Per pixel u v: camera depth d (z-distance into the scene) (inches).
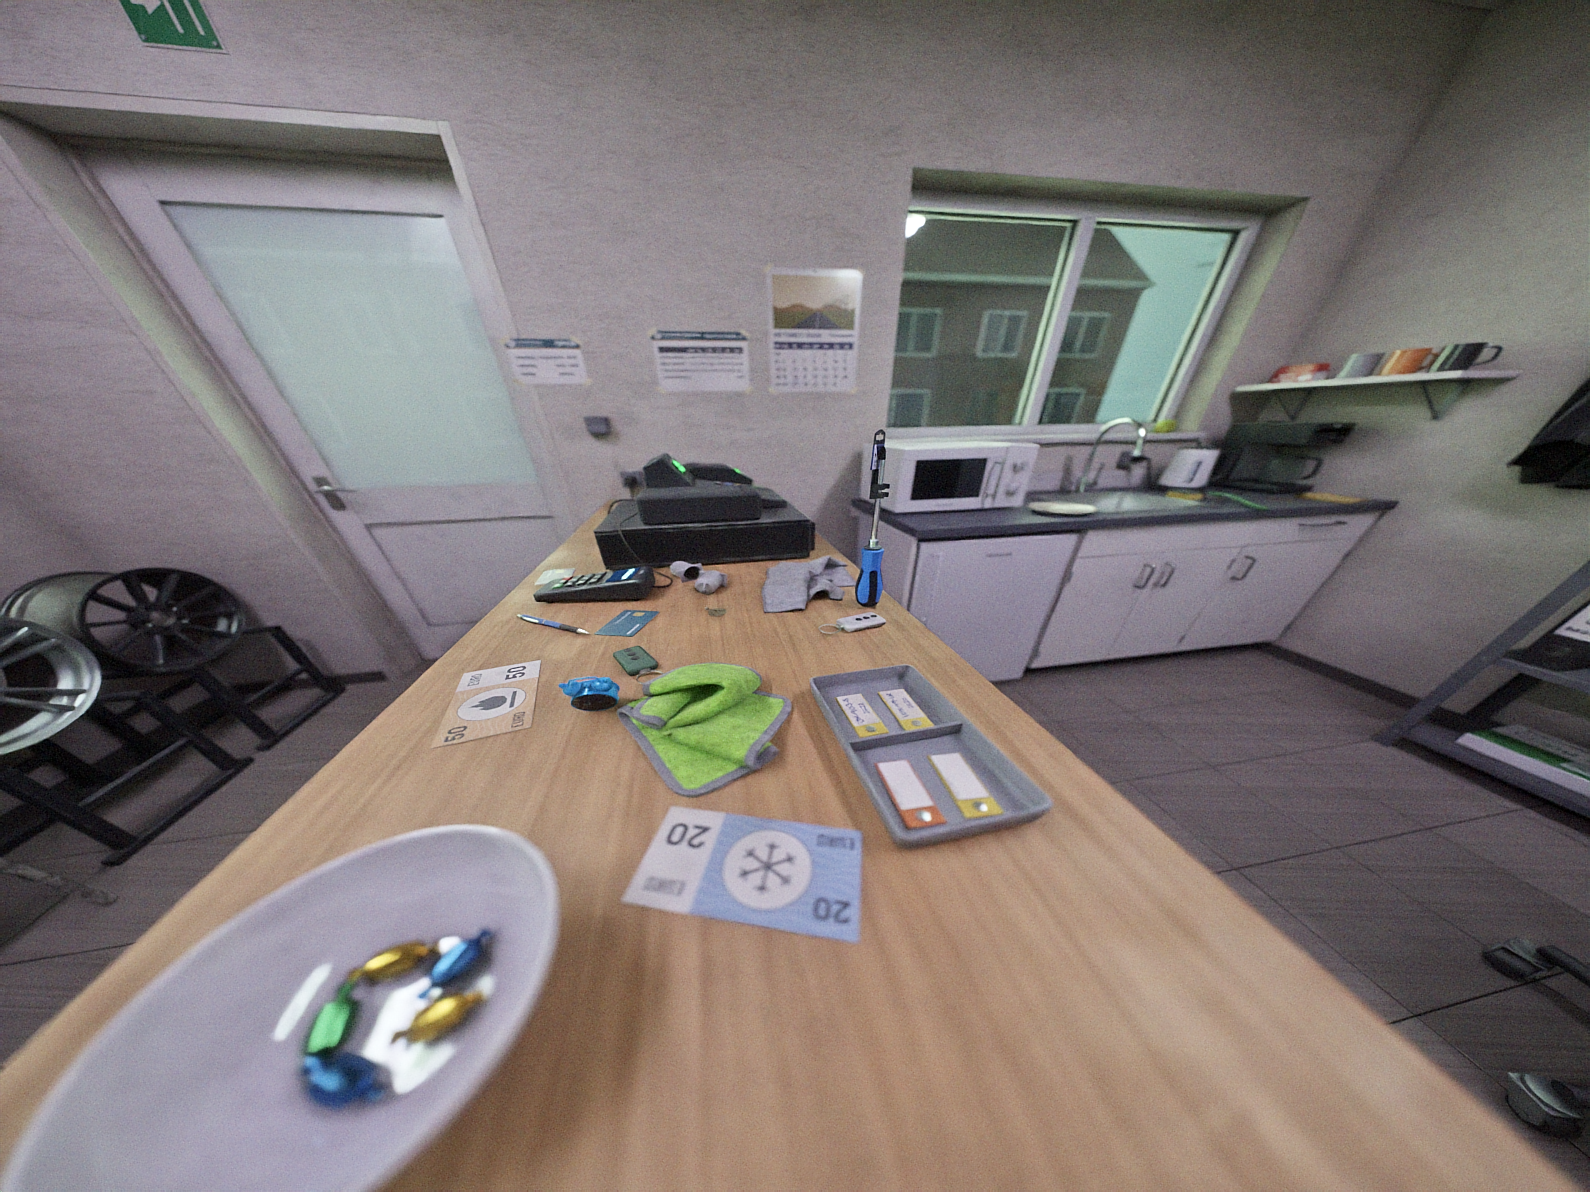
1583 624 42.75
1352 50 49.69
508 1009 7.55
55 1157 5.31
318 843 11.46
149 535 56.75
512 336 51.45
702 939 9.17
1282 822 46.17
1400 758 54.41
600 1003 8.18
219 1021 7.10
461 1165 6.41
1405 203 57.38
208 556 59.38
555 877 10.48
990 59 45.19
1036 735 14.89
